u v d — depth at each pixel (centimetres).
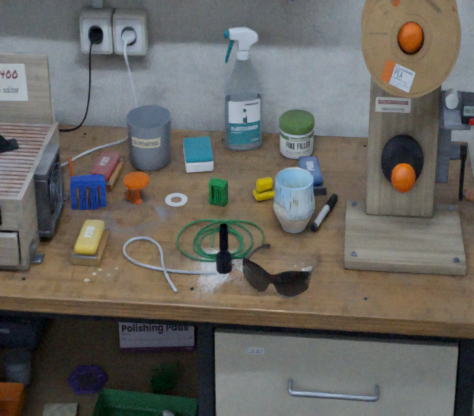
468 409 226.0
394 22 217.8
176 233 241.5
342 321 217.7
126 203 251.9
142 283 226.5
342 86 274.5
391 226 238.8
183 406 256.5
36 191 234.7
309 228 242.4
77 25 276.2
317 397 223.8
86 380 266.8
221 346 226.4
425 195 239.4
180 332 274.2
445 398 225.1
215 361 227.9
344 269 229.6
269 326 224.3
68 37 277.7
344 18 268.2
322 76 274.1
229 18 271.3
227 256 228.0
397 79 221.9
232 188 256.6
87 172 263.5
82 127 282.0
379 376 224.9
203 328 225.9
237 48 264.3
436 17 216.6
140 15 268.9
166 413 253.7
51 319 287.7
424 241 233.9
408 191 239.5
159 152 262.3
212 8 270.9
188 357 274.4
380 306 219.2
